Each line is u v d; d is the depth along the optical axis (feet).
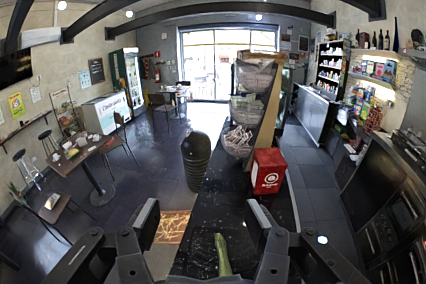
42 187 4.160
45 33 3.198
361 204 2.851
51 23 3.469
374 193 2.415
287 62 11.575
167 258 3.108
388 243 1.222
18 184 2.854
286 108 2.666
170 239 3.655
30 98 3.813
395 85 2.534
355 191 3.319
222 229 1.360
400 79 2.216
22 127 3.169
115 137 6.259
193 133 4.451
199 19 11.019
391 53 2.113
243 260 1.043
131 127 10.681
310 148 7.800
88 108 7.966
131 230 0.202
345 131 6.111
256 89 1.762
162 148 8.100
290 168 6.431
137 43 12.932
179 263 1.011
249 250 1.131
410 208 0.950
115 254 0.166
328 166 6.271
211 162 2.361
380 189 2.212
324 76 7.968
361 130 3.806
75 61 6.695
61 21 4.153
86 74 8.024
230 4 6.953
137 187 5.477
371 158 2.832
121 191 5.181
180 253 1.105
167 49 12.950
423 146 1.196
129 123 11.405
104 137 4.312
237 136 2.130
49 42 3.969
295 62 11.394
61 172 2.568
